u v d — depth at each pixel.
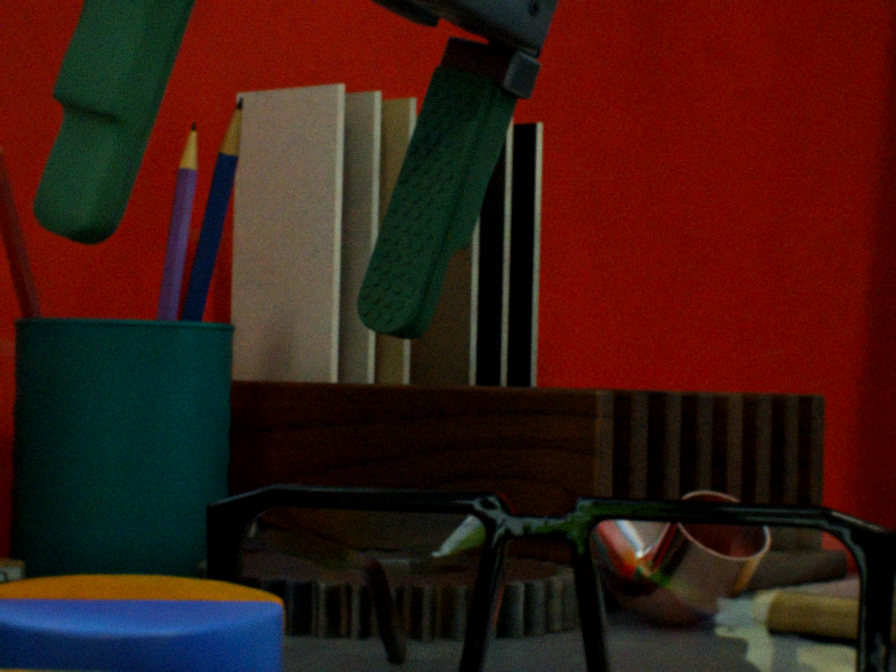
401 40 0.973
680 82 1.171
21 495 0.696
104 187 0.454
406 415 0.747
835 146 1.321
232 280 0.823
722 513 0.387
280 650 0.315
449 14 0.527
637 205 1.136
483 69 0.552
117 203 0.457
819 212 1.304
